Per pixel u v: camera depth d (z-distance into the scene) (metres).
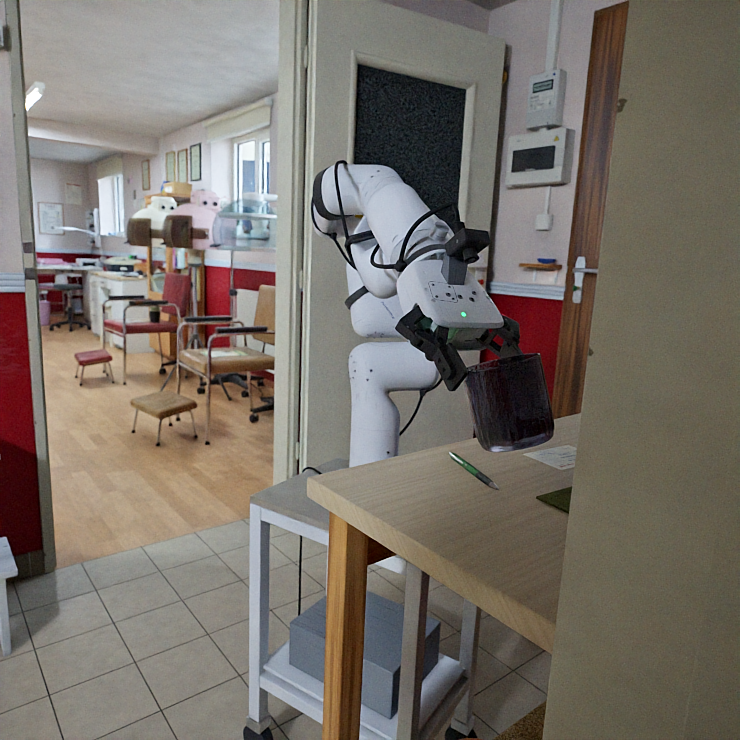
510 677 1.519
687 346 0.291
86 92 4.458
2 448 1.769
